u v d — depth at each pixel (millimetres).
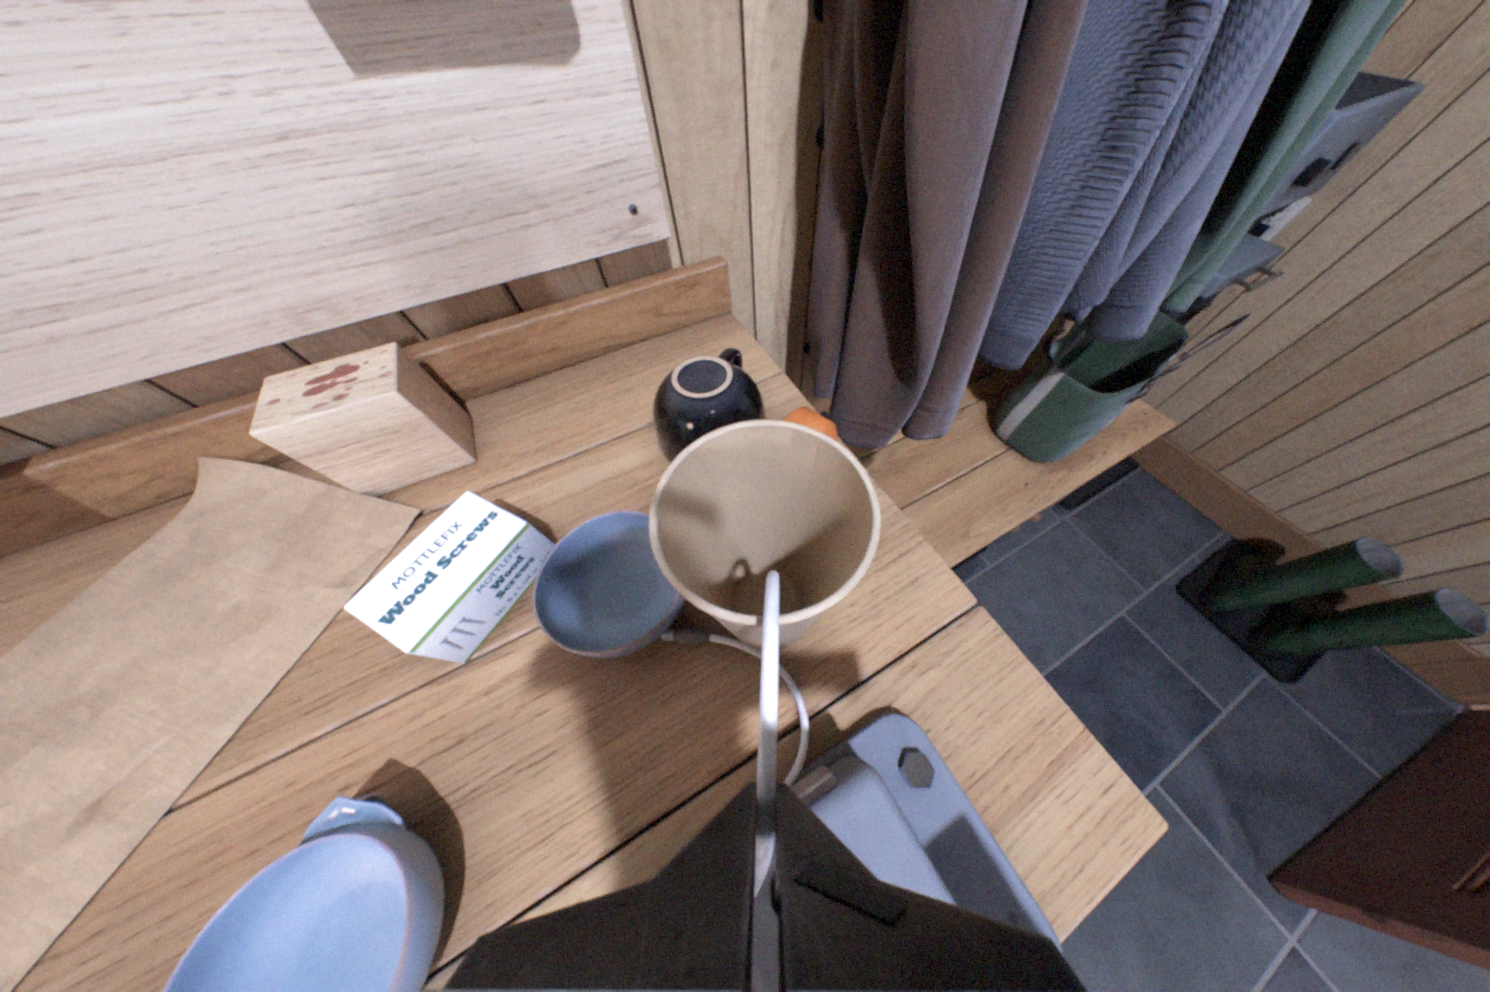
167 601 280
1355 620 892
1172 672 1057
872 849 152
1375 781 926
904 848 152
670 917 55
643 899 58
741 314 508
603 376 406
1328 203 868
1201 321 1126
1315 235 900
